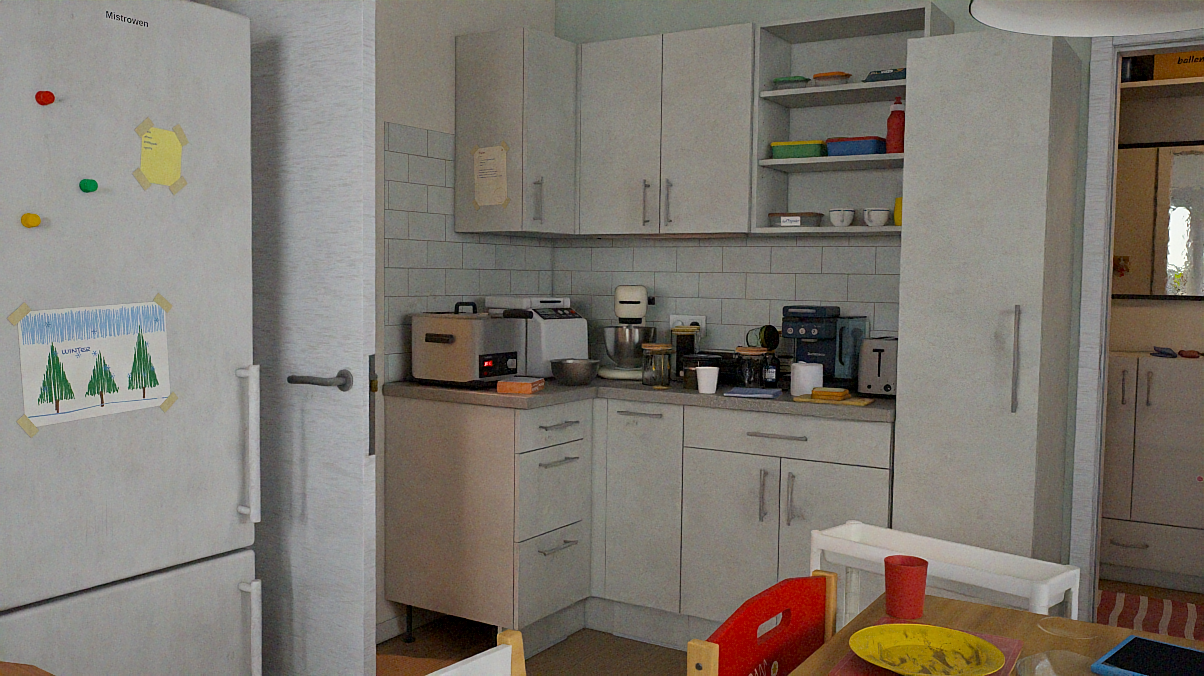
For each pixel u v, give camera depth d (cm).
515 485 329.8
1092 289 330.2
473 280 396.4
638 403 355.0
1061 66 295.1
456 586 344.6
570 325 383.0
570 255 436.2
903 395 306.9
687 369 353.6
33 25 182.8
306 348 241.0
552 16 433.4
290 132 240.6
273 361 247.5
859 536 242.6
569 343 382.5
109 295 197.5
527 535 334.2
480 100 376.2
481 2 393.2
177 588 213.2
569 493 354.3
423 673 334.2
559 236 418.3
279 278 245.0
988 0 110.7
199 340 215.1
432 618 383.9
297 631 247.4
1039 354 286.5
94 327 195.0
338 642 239.8
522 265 422.9
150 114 203.1
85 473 194.9
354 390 233.1
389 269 357.1
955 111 295.2
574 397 347.3
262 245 247.7
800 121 378.2
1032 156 285.0
